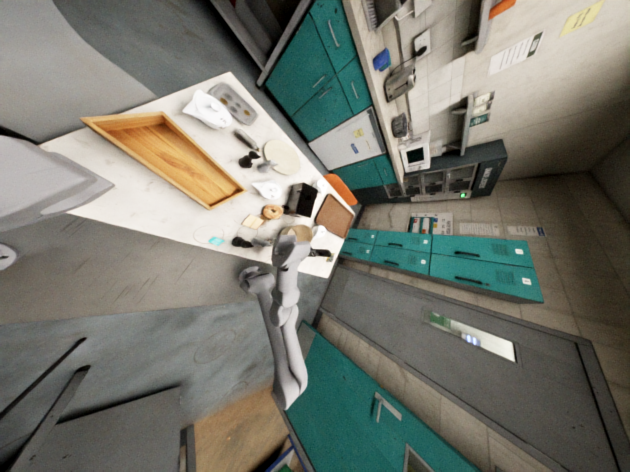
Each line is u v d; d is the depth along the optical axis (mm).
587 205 1258
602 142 1188
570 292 1034
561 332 955
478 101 1108
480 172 1417
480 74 1067
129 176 326
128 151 293
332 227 941
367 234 1920
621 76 895
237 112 483
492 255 1111
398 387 1186
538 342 981
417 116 1438
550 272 1138
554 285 1089
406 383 1176
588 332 910
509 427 860
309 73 1025
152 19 794
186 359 965
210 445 1095
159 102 355
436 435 844
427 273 1268
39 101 384
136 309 385
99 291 341
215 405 1107
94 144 292
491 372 1005
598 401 777
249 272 587
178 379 939
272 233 610
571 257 1129
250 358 1303
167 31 838
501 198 1658
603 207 1202
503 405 911
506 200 1618
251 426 1340
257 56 1047
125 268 368
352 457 947
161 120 341
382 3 894
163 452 633
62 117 408
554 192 1436
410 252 1464
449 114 1341
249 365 1299
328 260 917
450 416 982
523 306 1105
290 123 1523
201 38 953
